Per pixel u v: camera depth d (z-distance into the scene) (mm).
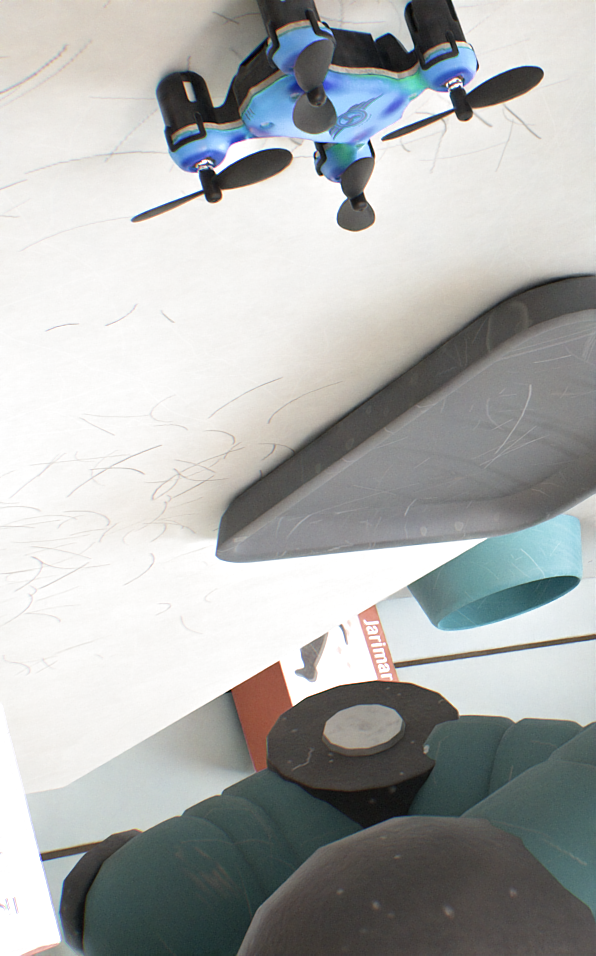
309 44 296
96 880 133
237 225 400
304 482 540
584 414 596
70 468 505
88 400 464
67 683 723
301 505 587
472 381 530
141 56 326
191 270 414
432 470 598
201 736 1500
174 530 586
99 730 820
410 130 333
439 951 92
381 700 145
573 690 1811
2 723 425
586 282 488
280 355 478
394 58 337
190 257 407
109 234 385
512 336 481
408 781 136
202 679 792
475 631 1754
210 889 130
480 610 1684
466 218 436
